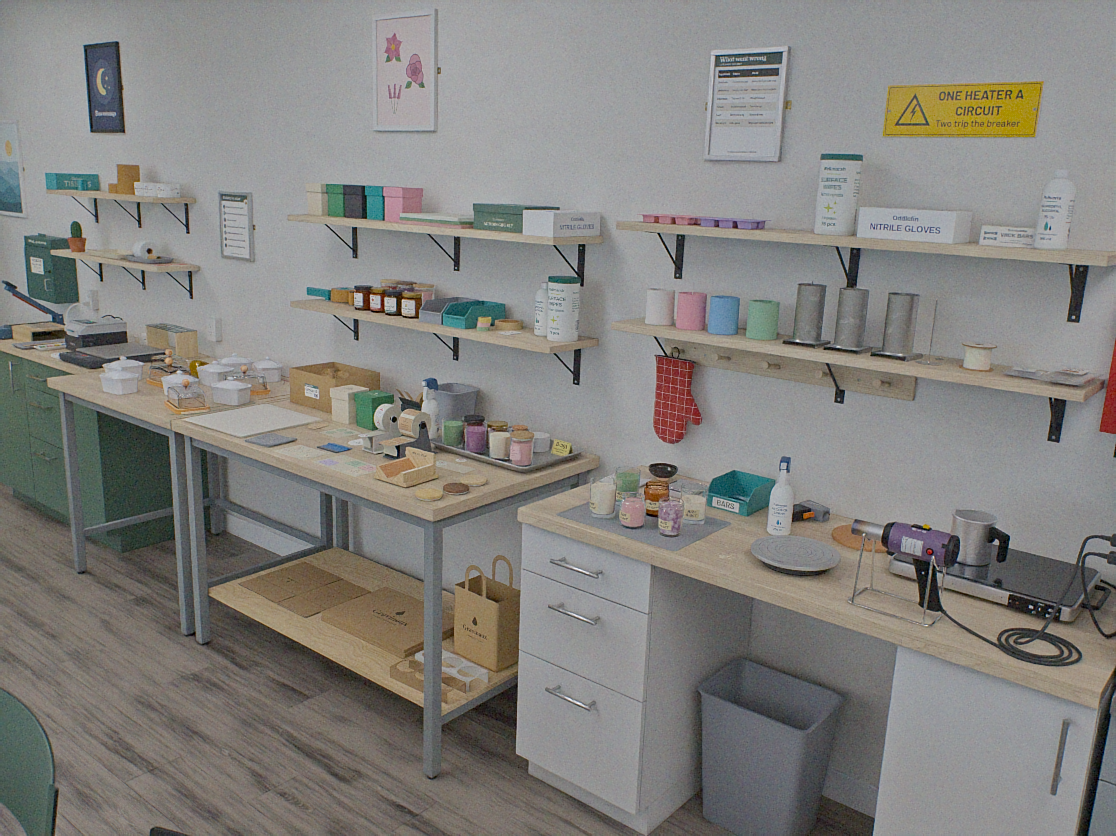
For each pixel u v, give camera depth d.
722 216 2.895
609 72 3.063
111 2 4.846
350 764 3.054
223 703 3.373
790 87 2.696
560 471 3.158
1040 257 2.166
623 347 3.204
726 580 2.356
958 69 2.415
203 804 2.836
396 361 3.933
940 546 2.079
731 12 2.770
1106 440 2.342
